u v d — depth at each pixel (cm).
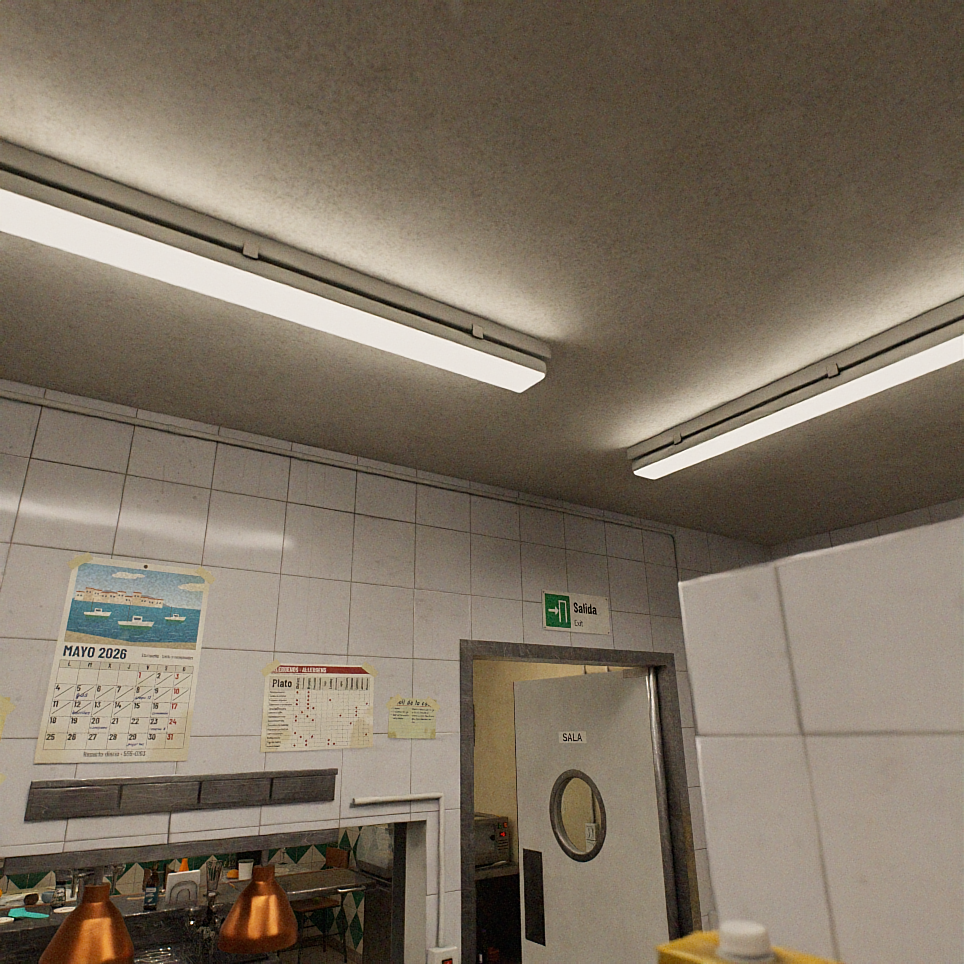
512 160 97.2
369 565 193.3
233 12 76.2
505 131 92.4
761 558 304.2
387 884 362.6
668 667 249.4
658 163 98.1
